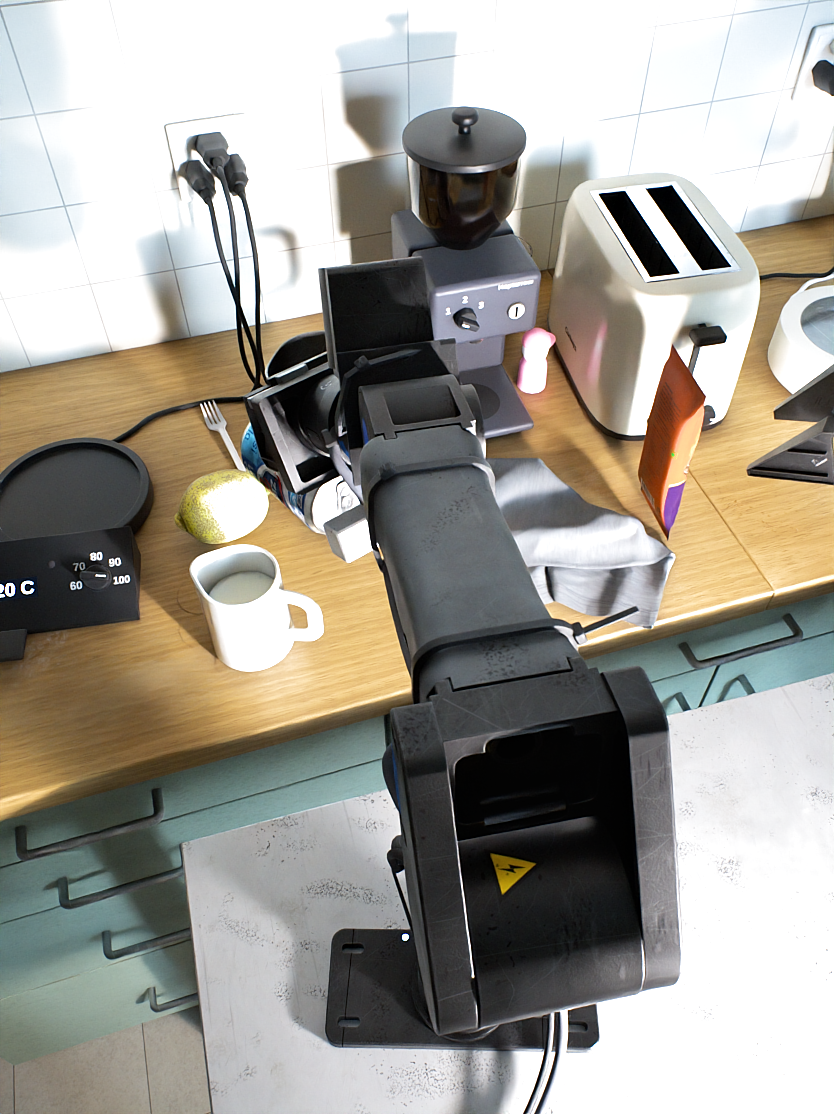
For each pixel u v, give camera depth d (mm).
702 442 1058
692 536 967
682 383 846
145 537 974
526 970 302
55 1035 1327
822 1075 620
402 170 1109
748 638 1040
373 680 858
